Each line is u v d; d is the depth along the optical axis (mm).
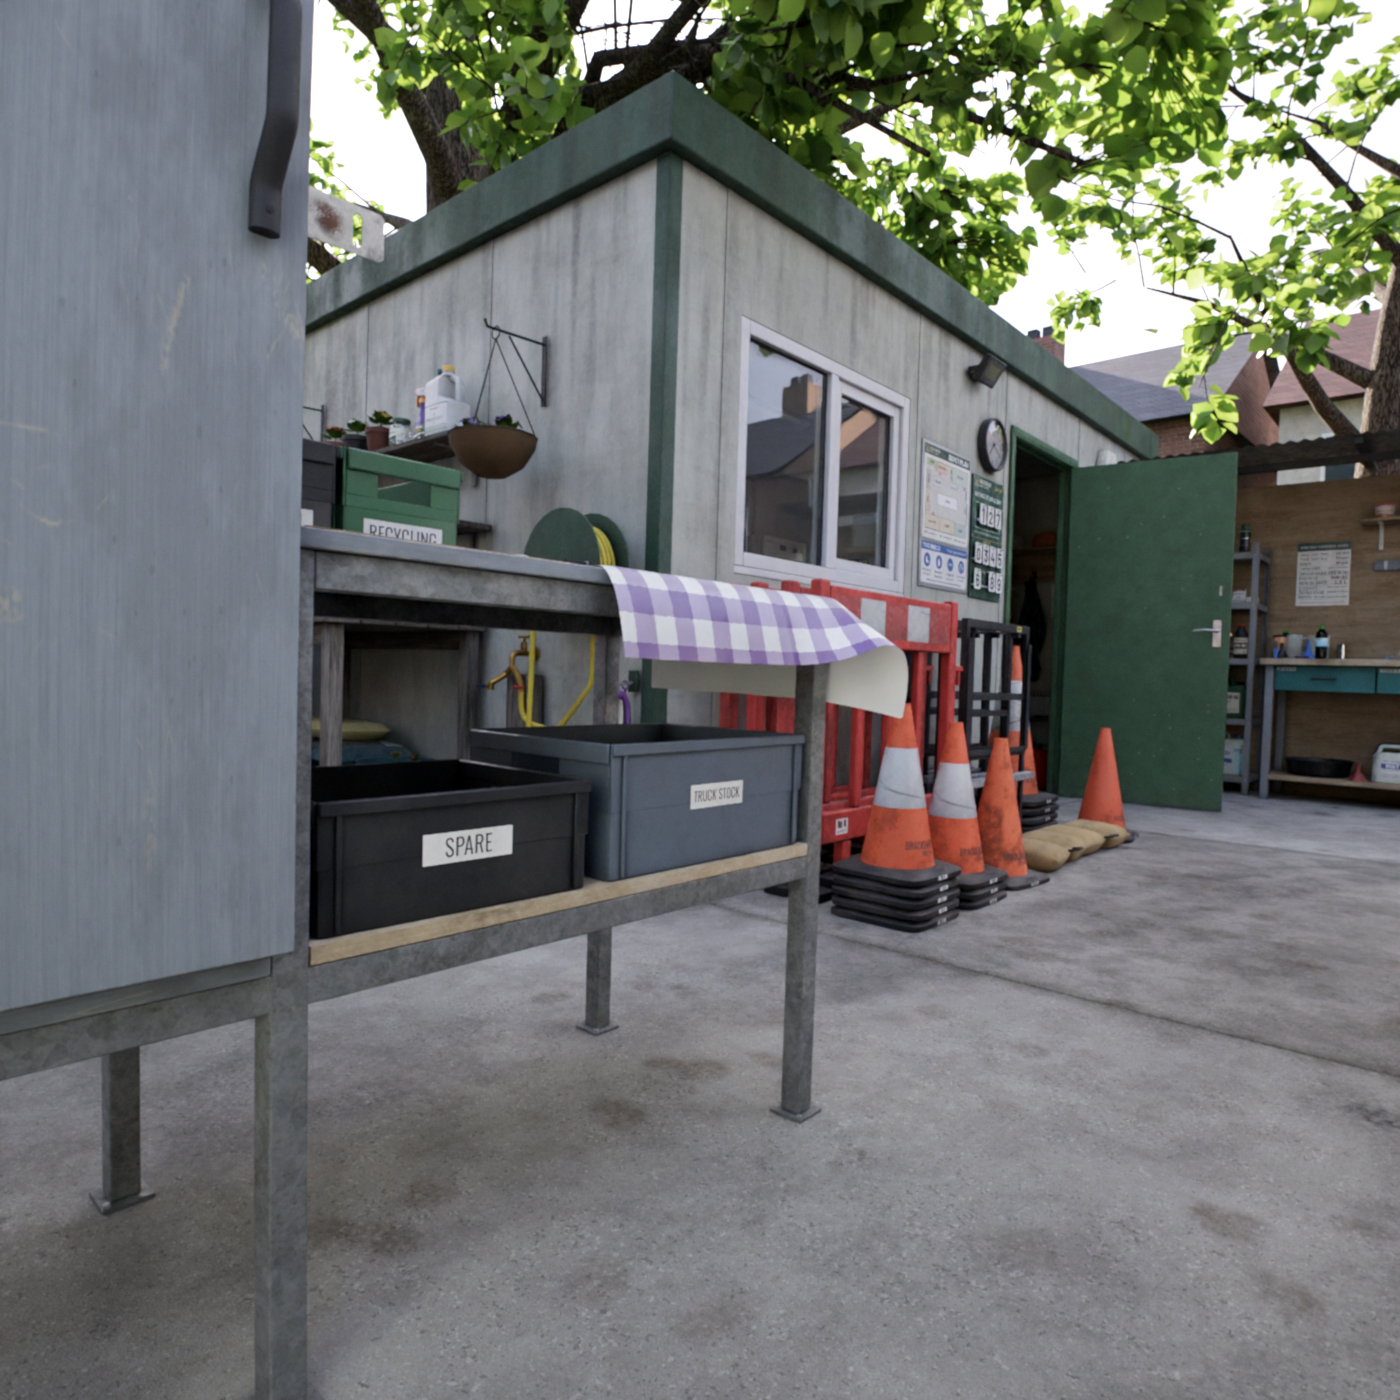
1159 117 3324
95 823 664
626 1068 1590
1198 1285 1043
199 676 713
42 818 639
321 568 816
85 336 644
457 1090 1486
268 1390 811
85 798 658
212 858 727
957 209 5263
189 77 685
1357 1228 1159
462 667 3453
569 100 4206
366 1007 1831
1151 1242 1125
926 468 4145
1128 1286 1040
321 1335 927
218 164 705
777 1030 1781
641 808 1145
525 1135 1349
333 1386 860
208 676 718
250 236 726
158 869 697
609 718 1731
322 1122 1365
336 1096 1449
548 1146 1320
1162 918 2716
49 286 626
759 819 1328
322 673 3060
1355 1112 1484
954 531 4379
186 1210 1130
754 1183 1239
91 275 645
